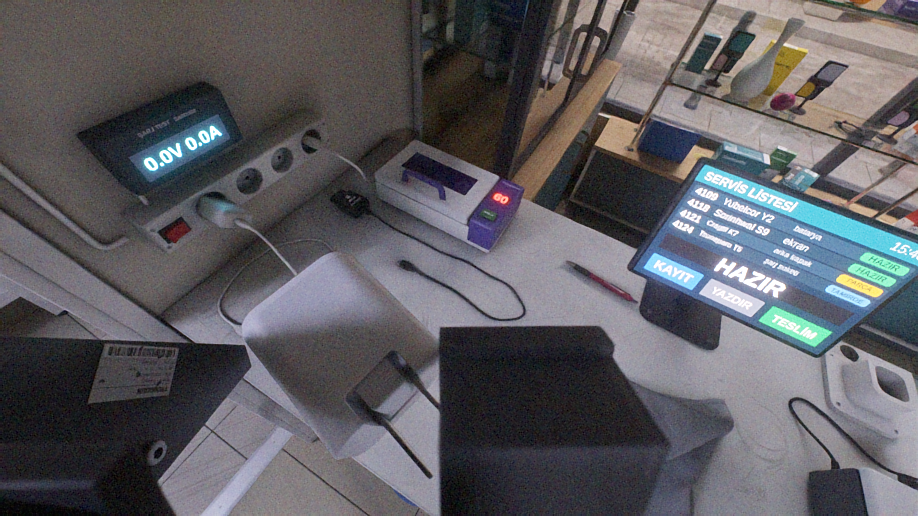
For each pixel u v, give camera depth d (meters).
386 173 0.612
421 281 0.566
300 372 0.117
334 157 0.664
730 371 0.523
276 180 0.517
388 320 0.127
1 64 0.275
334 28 0.532
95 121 0.340
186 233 0.426
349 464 1.205
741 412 0.487
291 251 0.577
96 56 0.320
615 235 1.999
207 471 1.154
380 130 0.753
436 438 0.430
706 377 0.514
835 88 3.591
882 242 0.371
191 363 0.107
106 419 0.080
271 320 0.125
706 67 3.593
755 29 4.491
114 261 0.412
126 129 0.341
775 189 0.391
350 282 0.133
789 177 1.463
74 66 0.311
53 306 1.372
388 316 0.128
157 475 0.094
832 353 0.549
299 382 0.116
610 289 0.586
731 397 0.499
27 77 0.290
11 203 0.315
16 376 0.064
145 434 0.090
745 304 0.448
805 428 0.475
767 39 4.302
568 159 1.254
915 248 0.362
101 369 0.079
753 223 0.412
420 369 0.122
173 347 0.100
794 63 1.318
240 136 0.446
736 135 2.817
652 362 0.520
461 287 0.567
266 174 0.497
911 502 0.366
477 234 0.583
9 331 1.360
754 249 0.422
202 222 0.444
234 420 1.251
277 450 1.207
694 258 0.453
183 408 0.103
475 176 0.631
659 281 0.484
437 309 0.538
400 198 0.624
